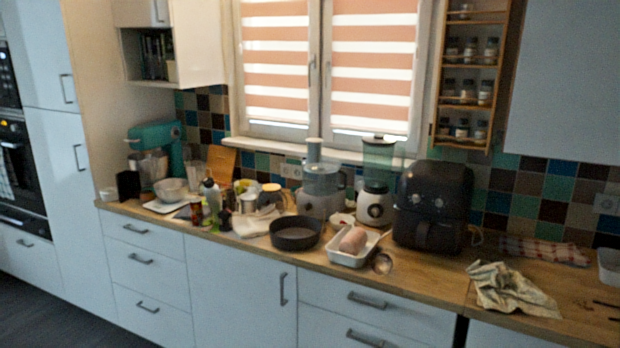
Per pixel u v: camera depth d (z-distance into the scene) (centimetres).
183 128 244.4
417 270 143.0
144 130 200.2
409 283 135.3
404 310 137.2
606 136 117.1
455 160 173.4
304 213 183.6
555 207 160.2
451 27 159.8
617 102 113.6
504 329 122.3
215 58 210.5
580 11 111.7
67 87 189.7
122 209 193.5
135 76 212.4
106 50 197.6
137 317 218.8
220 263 174.5
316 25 189.5
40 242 246.6
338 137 200.9
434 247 150.7
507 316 119.4
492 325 123.8
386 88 180.3
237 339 183.9
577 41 113.9
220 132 231.4
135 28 208.0
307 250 156.1
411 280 137.0
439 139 168.5
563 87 118.6
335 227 169.0
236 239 164.3
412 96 178.0
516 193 165.7
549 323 116.5
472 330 127.4
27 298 270.3
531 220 165.9
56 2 176.1
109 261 215.9
